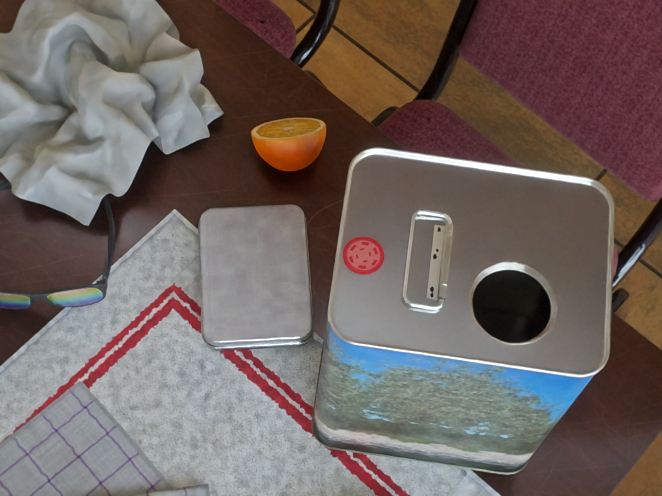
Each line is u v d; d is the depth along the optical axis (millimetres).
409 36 2289
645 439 1207
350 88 2237
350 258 954
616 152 1558
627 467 1195
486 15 1576
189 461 1176
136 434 1185
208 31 1386
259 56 1375
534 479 1186
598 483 1187
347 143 1333
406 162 994
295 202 1301
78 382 1203
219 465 1176
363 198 978
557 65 1540
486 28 1588
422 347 925
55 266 1259
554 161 2190
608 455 1199
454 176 991
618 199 2163
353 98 2228
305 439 1190
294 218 1256
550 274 958
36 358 1213
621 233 2135
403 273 951
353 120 1345
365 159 993
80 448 1176
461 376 956
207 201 1297
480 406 1015
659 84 1448
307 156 1271
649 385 1231
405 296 937
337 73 2249
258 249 1240
